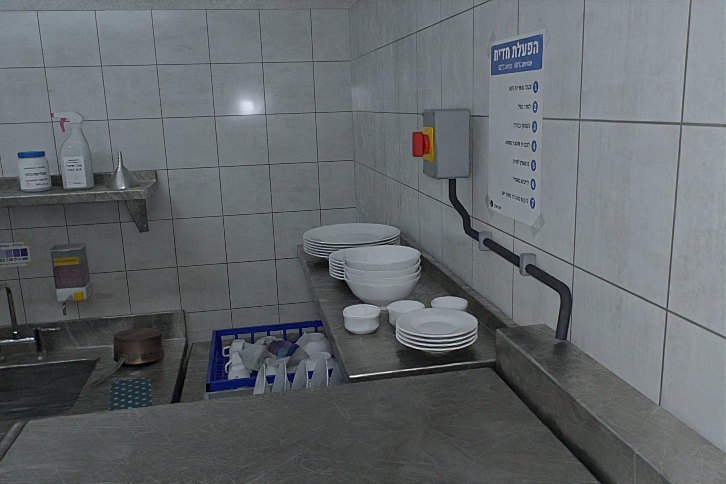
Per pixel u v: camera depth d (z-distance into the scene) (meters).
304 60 2.473
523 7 0.963
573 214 0.859
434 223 1.515
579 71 0.817
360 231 1.804
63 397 2.412
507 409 0.800
